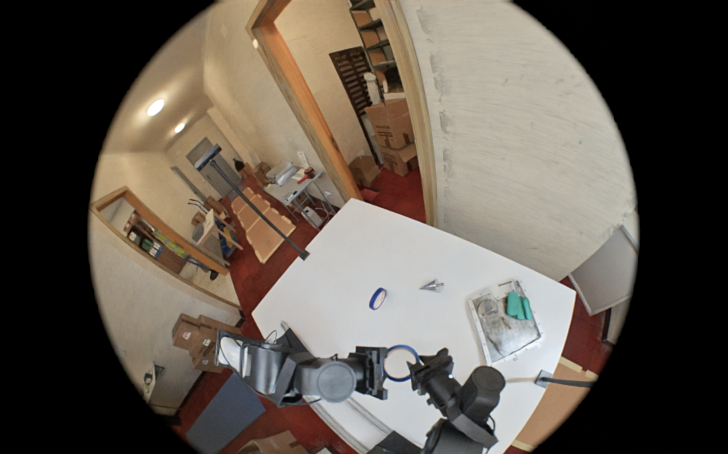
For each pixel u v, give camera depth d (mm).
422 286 688
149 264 836
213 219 2348
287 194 1586
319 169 1697
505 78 284
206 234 2078
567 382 157
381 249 864
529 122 331
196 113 2673
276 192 1722
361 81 1867
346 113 2006
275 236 2476
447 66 374
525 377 318
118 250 511
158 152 2342
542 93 232
